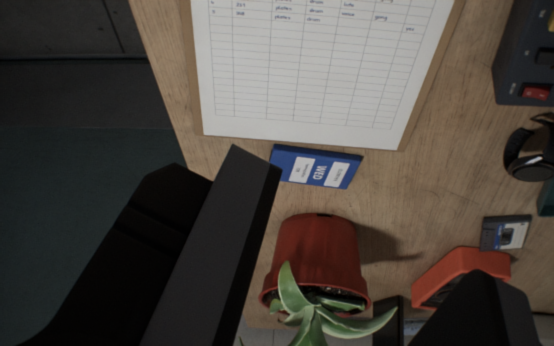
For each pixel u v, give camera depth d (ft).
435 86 1.985
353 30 1.763
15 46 5.895
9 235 5.155
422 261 3.271
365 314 4.134
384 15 1.702
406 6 1.666
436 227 2.898
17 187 5.364
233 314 0.173
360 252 3.207
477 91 1.992
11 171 5.441
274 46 1.844
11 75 5.935
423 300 3.416
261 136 2.277
